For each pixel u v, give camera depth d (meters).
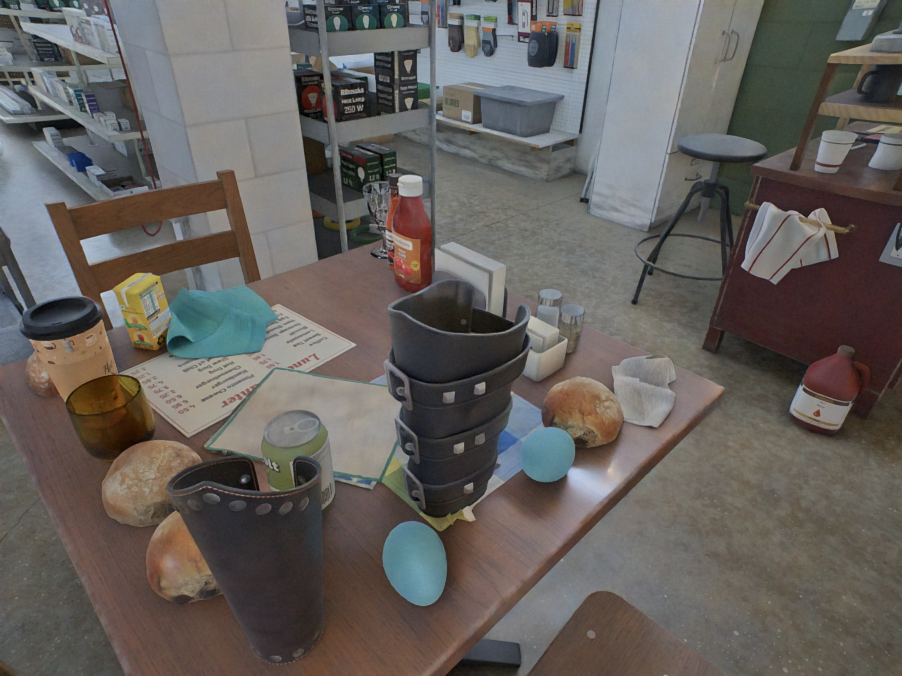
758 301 2.024
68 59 4.842
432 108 2.342
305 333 0.923
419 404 0.505
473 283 0.900
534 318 0.853
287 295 1.034
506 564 0.571
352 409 0.760
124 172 3.576
